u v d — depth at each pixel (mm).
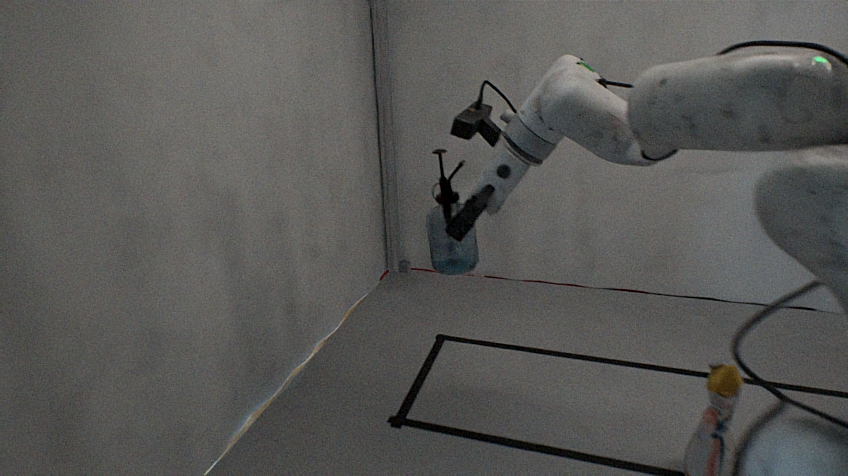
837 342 1226
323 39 1219
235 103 946
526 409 1060
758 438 381
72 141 673
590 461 931
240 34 952
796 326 1293
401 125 1531
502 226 1543
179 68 829
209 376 934
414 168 1571
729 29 1219
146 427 824
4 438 617
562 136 797
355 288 1479
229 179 950
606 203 1427
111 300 746
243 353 1037
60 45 647
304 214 1198
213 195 923
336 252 1352
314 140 1201
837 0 1140
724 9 1209
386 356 1247
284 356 1166
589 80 690
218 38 894
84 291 705
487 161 1494
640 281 1479
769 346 1222
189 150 861
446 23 1399
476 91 1436
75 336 693
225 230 957
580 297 1467
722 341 1248
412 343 1292
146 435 825
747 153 1291
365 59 1426
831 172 362
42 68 632
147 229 783
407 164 1569
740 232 1353
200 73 868
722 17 1215
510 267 1573
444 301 1477
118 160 730
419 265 1676
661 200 1388
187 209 865
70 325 685
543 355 1225
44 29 629
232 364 1005
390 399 1105
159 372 832
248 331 1041
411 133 1536
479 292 1517
